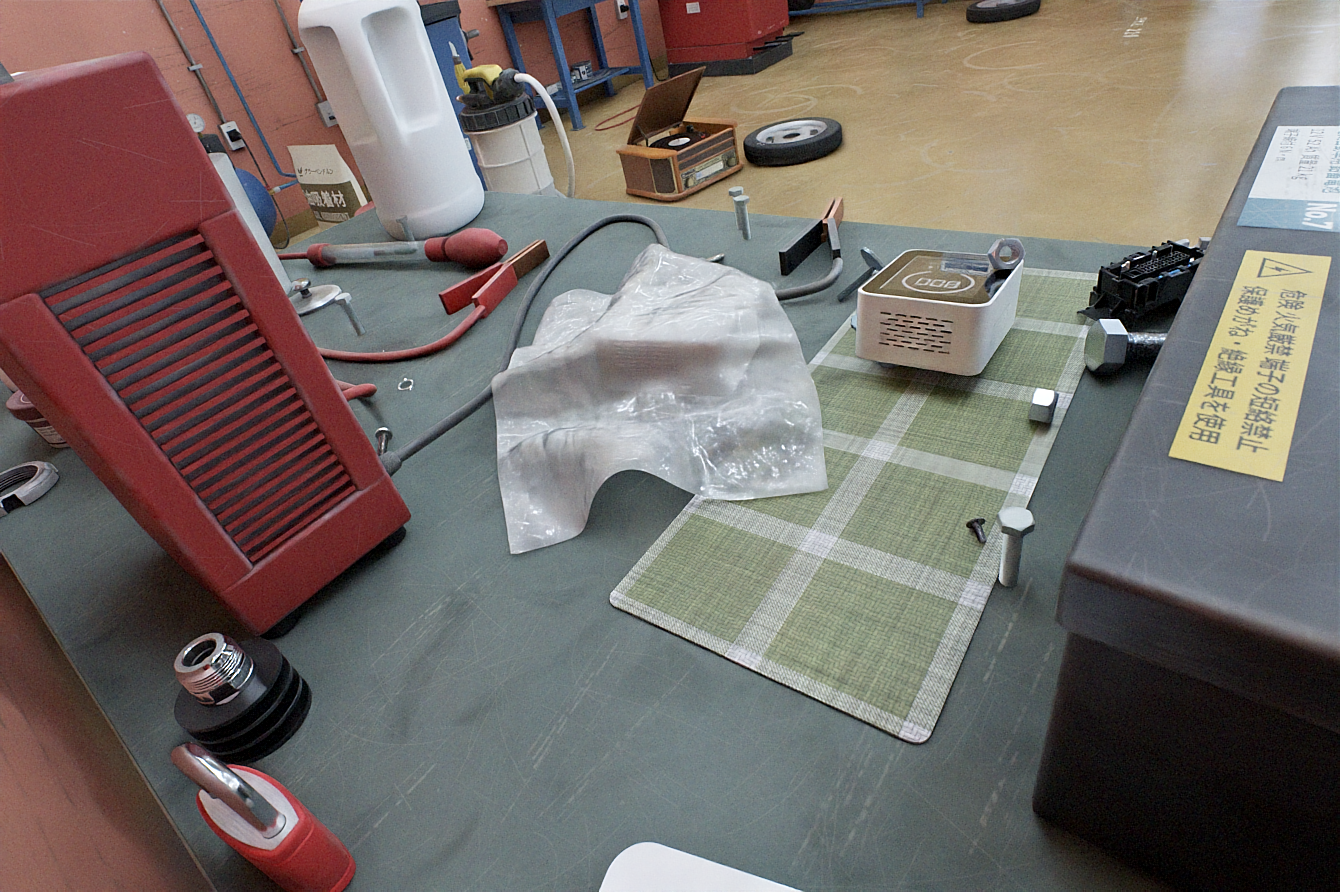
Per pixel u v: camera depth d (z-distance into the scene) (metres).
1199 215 2.196
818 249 0.639
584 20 5.113
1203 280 0.234
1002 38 4.463
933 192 2.736
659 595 0.353
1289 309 0.212
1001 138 3.060
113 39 3.183
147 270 0.300
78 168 0.266
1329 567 0.144
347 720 0.331
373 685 0.345
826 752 0.276
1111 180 2.516
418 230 0.856
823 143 3.271
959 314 0.405
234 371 0.326
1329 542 0.148
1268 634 0.137
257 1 3.564
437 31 3.337
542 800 0.283
